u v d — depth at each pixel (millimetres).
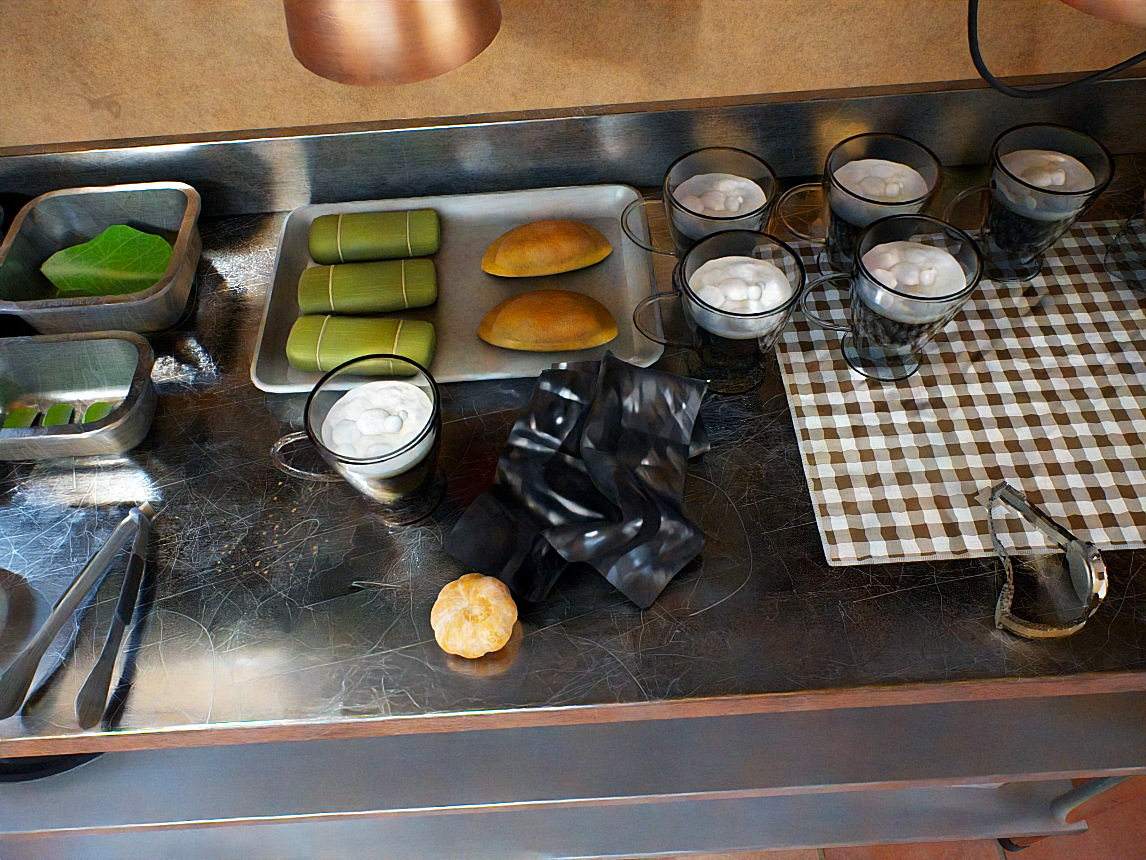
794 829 1186
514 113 817
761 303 661
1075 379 715
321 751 925
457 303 800
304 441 719
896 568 626
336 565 650
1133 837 1339
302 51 520
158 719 589
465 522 620
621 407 658
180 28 742
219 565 655
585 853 1182
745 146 846
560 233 793
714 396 725
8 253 776
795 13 756
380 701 589
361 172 851
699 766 897
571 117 811
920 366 730
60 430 656
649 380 664
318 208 856
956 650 589
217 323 802
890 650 592
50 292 821
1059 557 625
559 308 739
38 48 752
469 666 600
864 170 738
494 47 769
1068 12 766
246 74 780
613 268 816
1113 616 598
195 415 740
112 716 592
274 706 590
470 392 740
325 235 812
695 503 666
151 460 715
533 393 701
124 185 824
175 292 772
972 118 831
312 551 658
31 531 681
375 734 609
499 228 856
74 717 563
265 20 740
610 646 603
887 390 718
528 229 801
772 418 709
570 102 818
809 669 587
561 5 741
